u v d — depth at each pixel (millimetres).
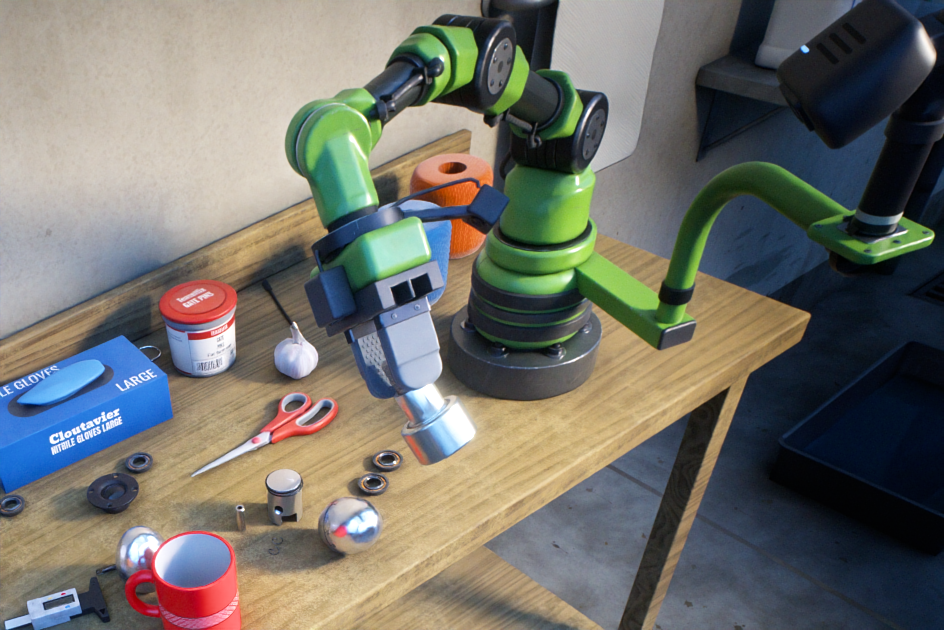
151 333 1345
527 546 2168
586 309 1090
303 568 991
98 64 1119
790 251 2373
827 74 605
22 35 1053
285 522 1043
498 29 747
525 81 821
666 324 950
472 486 1041
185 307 1202
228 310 1189
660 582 1518
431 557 984
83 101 1135
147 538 951
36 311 1263
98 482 1100
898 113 637
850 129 606
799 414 2344
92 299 1272
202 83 1208
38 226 1195
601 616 2003
